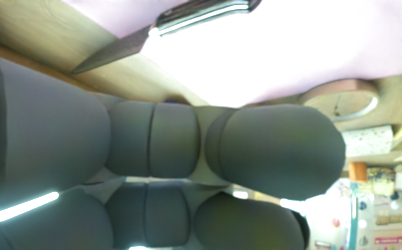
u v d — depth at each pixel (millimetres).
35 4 140
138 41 165
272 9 132
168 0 140
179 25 140
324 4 114
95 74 285
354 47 143
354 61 160
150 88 309
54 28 180
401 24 92
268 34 158
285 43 164
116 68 259
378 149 340
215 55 201
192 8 126
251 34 162
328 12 119
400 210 2723
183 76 256
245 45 178
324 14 122
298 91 241
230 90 274
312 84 218
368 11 101
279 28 148
